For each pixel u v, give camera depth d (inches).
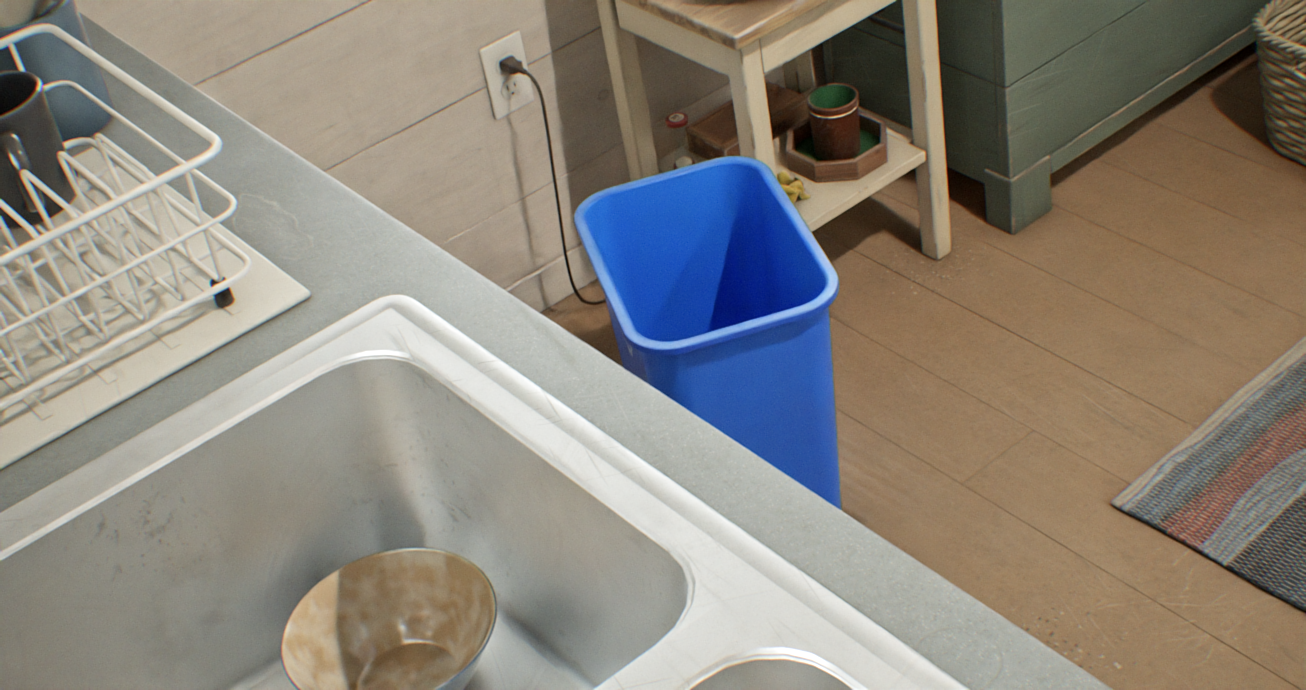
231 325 51.02
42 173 54.37
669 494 42.86
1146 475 92.17
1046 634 85.39
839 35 114.33
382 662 50.48
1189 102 119.01
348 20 95.04
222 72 91.72
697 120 108.07
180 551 48.24
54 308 47.80
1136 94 113.05
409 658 50.44
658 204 93.36
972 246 110.24
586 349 48.02
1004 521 91.62
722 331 81.90
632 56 102.35
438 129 101.59
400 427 50.40
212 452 47.77
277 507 49.69
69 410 49.05
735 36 90.17
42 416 48.97
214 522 48.58
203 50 90.47
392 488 51.56
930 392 100.25
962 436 97.05
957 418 98.23
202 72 90.93
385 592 50.85
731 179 93.48
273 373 49.15
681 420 45.15
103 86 61.72
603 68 107.41
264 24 92.04
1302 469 90.91
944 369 101.62
